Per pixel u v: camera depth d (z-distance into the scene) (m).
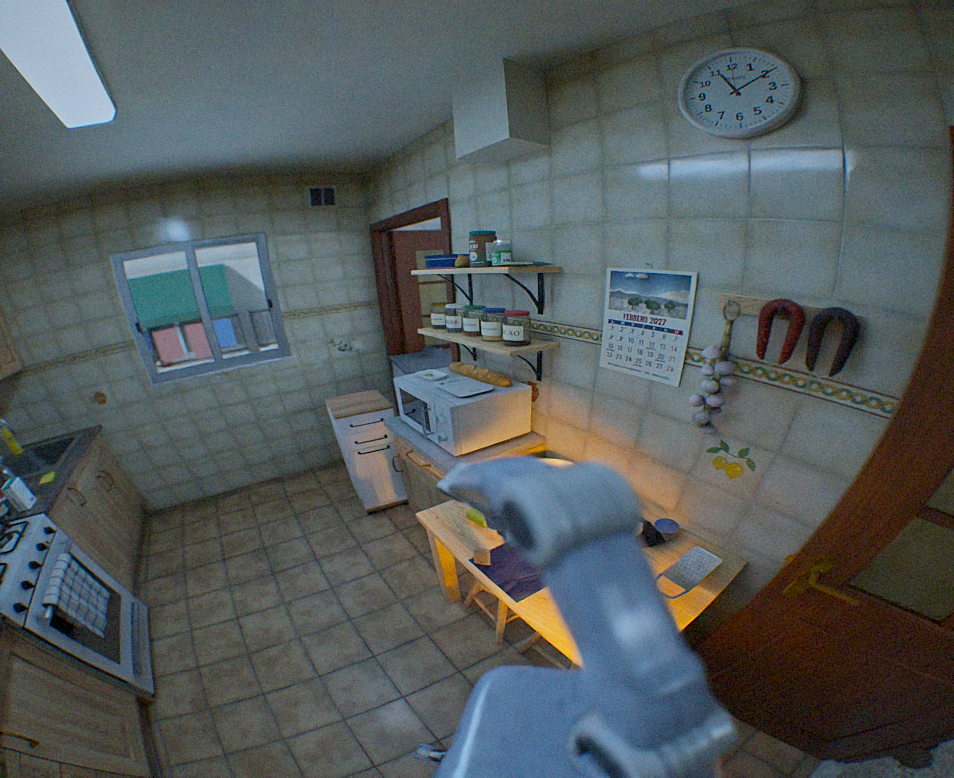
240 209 1.712
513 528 0.297
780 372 0.698
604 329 1.069
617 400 1.137
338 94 0.863
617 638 0.221
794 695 0.584
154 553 1.711
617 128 0.726
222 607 1.404
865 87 0.260
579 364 1.216
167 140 0.916
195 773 0.551
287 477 2.589
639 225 0.837
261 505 2.248
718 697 0.819
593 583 0.242
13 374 1.317
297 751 0.744
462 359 1.824
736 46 0.372
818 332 0.559
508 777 0.226
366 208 2.105
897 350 0.471
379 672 1.140
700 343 0.843
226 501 2.275
